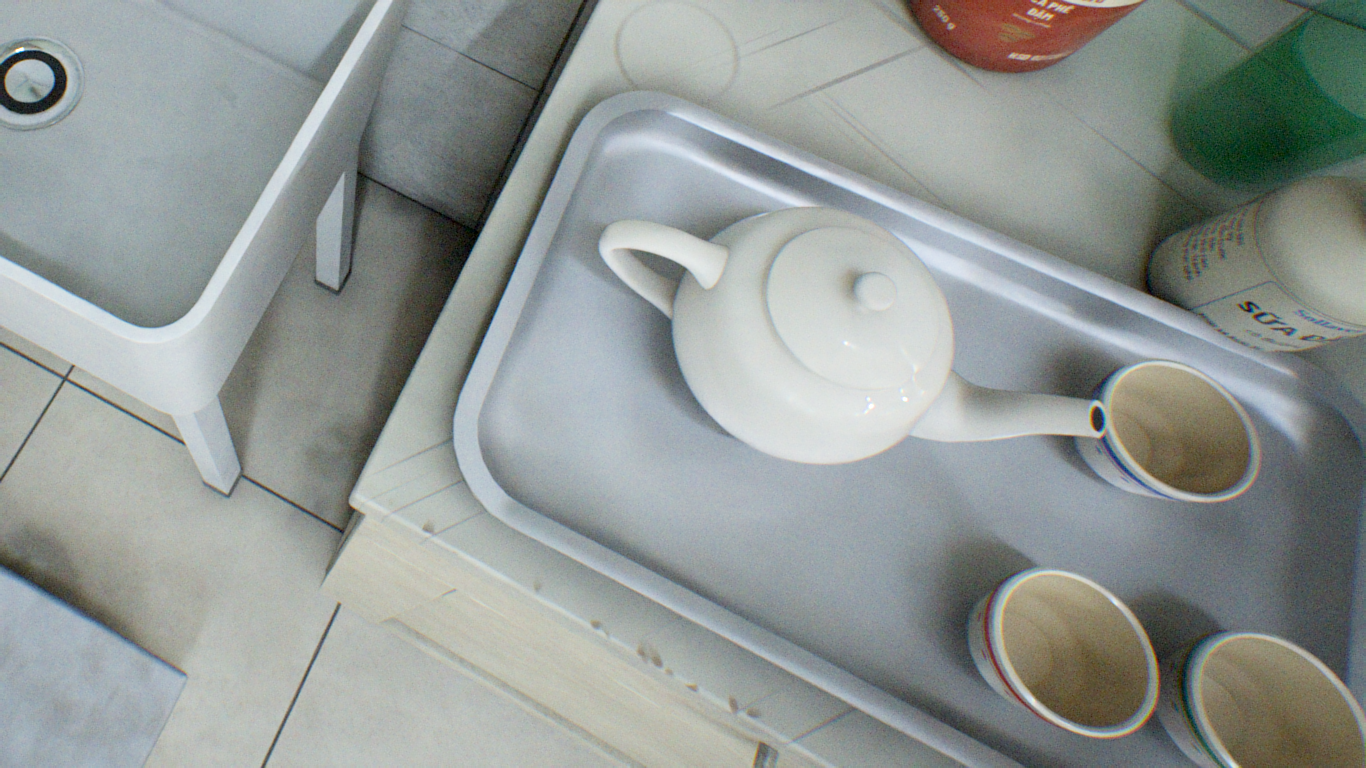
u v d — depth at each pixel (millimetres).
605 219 611
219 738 1273
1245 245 560
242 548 1347
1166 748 532
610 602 542
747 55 659
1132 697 503
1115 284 595
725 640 539
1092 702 515
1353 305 534
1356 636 538
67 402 1400
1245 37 681
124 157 1000
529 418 568
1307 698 516
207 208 986
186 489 1369
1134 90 664
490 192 1396
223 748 1270
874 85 656
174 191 990
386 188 1532
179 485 1370
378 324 1459
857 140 642
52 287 634
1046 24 612
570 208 604
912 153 641
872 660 536
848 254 501
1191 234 599
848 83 656
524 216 613
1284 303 552
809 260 501
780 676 535
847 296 490
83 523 1348
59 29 1044
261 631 1315
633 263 561
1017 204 633
